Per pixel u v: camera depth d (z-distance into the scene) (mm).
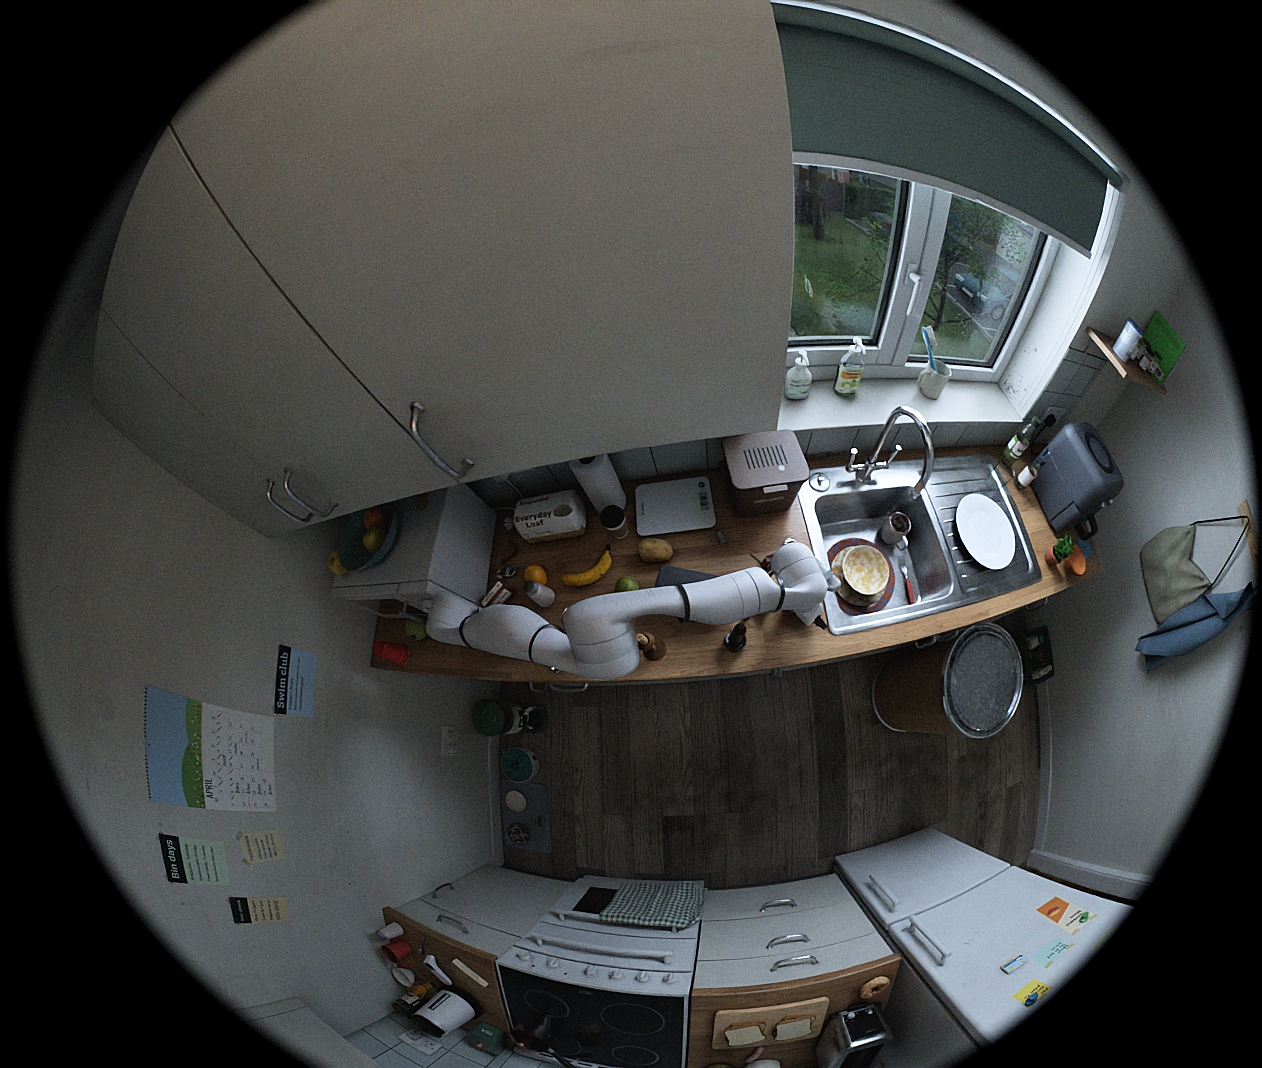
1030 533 694
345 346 283
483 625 561
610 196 197
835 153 293
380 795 854
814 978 330
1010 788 841
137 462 245
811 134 272
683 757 1476
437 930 575
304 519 555
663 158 167
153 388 176
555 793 1497
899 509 978
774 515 950
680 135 147
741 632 660
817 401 908
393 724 1044
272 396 308
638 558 984
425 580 787
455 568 893
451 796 1205
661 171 177
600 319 309
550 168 170
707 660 825
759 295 280
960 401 800
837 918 597
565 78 99
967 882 412
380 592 804
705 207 205
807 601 481
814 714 1422
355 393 347
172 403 224
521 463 512
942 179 249
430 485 546
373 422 398
